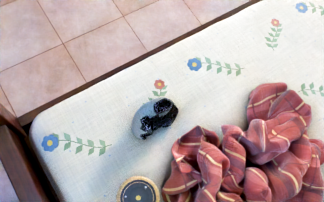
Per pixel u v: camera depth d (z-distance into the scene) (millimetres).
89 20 1487
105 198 731
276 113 790
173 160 751
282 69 920
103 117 797
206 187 673
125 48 1458
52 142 761
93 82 927
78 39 1445
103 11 1514
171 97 840
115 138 783
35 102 1317
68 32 1452
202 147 724
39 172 910
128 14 1525
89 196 728
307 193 754
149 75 854
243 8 1090
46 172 764
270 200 680
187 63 881
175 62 878
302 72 927
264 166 760
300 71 928
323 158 802
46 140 762
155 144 790
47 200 728
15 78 1343
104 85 837
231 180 696
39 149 764
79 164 750
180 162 724
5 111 767
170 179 722
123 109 810
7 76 1342
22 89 1330
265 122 766
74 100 812
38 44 1412
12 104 1302
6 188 1187
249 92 874
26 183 694
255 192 672
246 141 730
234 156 710
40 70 1370
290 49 950
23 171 703
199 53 897
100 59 1423
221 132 822
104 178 746
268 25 974
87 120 788
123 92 826
